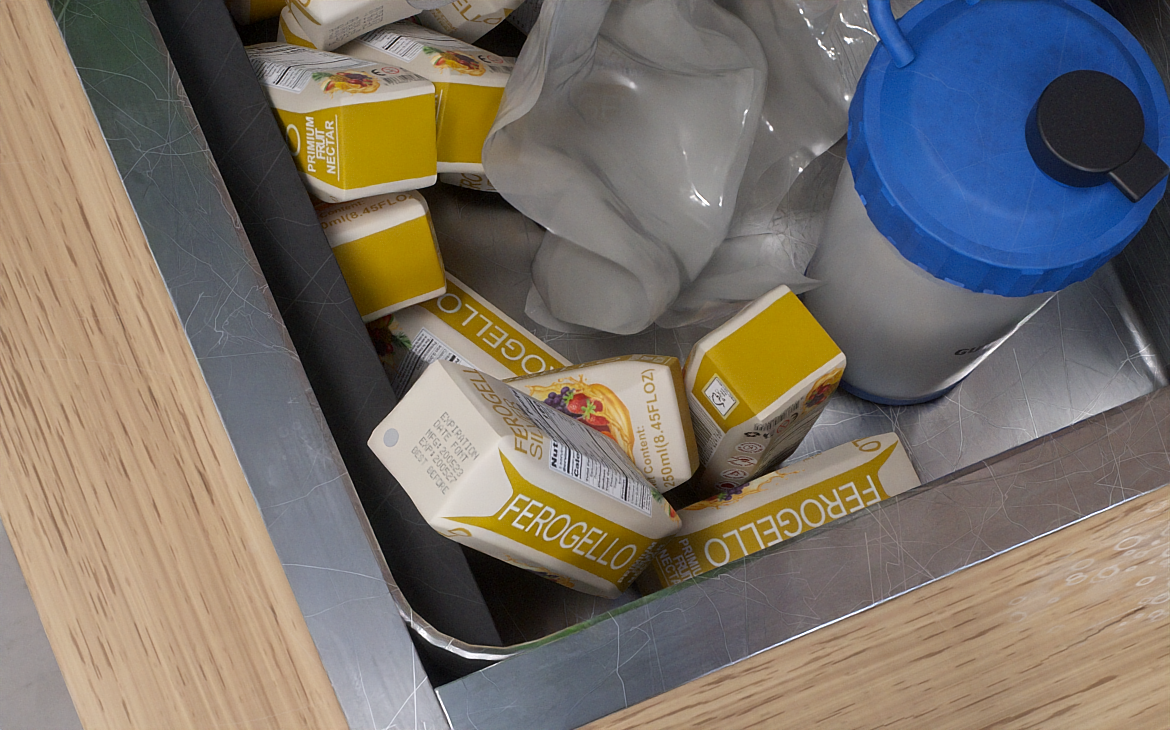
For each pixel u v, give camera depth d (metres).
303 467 0.648
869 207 0.703
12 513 0.640
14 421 0.646
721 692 0.645
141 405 0.651
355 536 0.644
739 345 0.741
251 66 0.722
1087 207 0.681
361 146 0.720
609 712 0.638
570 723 0.637
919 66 0.687
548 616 0.817
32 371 0.650
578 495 0.666
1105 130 0.665
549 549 0.676
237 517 0.645
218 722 0.630
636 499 0.692
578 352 0.843
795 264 0.859
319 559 0.642
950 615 0.656
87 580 0.637
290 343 0.658
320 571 0.641
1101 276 0.869
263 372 0.654
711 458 0.783
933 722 0.648
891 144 0.688
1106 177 0.668
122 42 0.675
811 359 0.742
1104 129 0.665
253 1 0.798
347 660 0.636
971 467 0.666
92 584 0.637
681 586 0.650
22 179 0.664
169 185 0.666
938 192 0.681
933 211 0.684
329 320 0.703
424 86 0.729
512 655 0.641
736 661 0.645
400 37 0.771
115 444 0.647
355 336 0.703
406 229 0.751
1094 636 0.658
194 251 0.661
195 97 0.717
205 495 0.646
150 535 0.641
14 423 0.646
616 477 0.684
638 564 0.710
